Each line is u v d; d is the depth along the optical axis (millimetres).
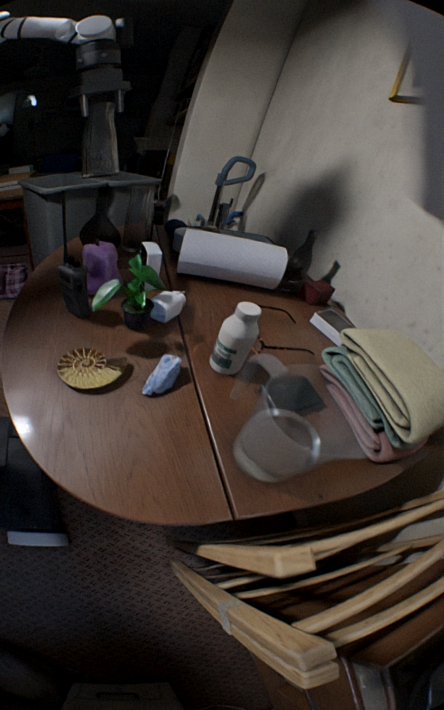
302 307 655
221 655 451
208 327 527
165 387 400
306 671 58
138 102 2736
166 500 290
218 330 526
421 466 477
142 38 924
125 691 218
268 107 851
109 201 1008
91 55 181
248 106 840
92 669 308
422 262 464
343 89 438
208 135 971
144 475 308
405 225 480
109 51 185
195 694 272
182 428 366
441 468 425
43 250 1053
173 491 301
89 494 275
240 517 290
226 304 595
